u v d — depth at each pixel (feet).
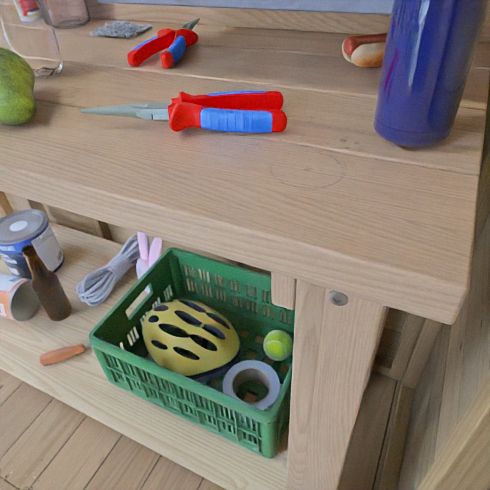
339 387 1.273
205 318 2.888
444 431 1.882
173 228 1.008
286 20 2.165
